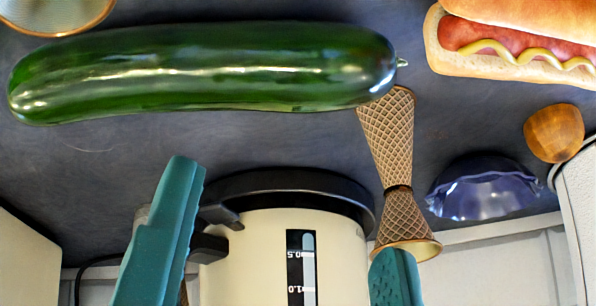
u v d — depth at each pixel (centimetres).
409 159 32.5
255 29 26.0
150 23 28.0
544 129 36.0
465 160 40.7
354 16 28.3
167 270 11.8
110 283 64.7
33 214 50.7
